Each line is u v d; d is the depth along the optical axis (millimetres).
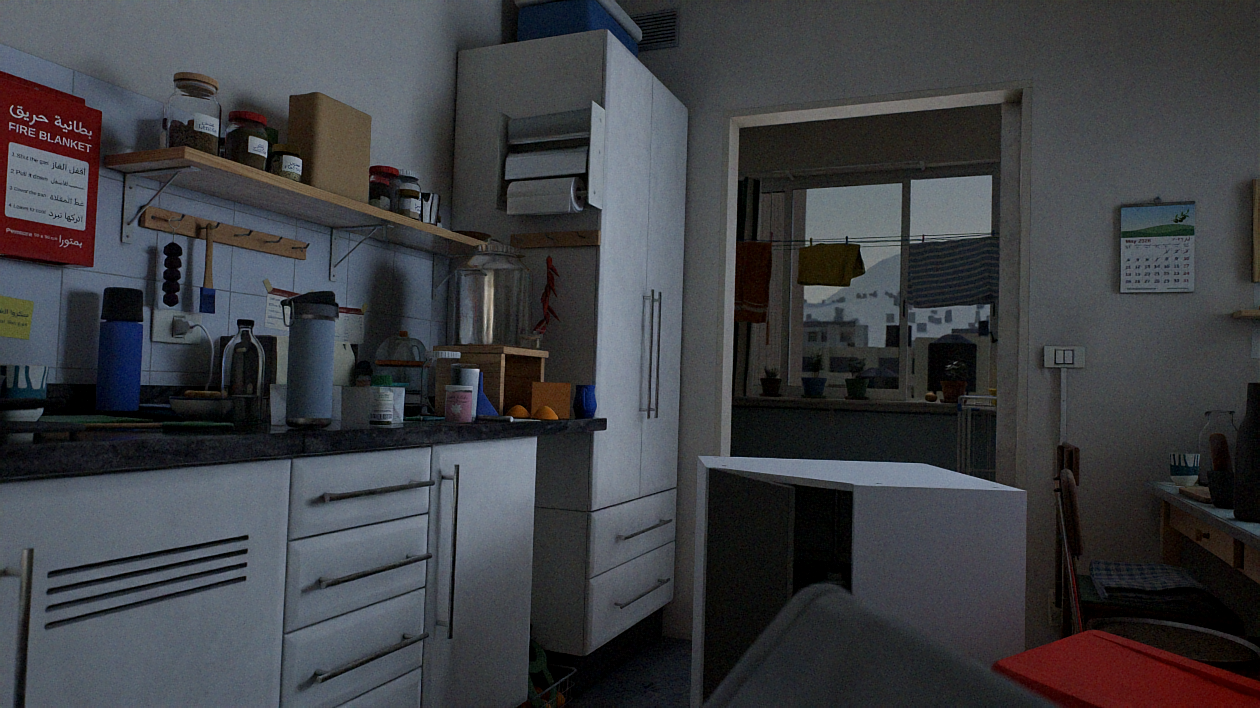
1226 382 2662
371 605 1646
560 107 2724
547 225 2723
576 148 2608
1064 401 2828
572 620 2622
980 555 1779
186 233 1900
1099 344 2805
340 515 1549
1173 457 2545
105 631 1134
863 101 3145
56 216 1585
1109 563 2542
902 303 4903
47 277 1634
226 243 2002
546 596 2661
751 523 1864
